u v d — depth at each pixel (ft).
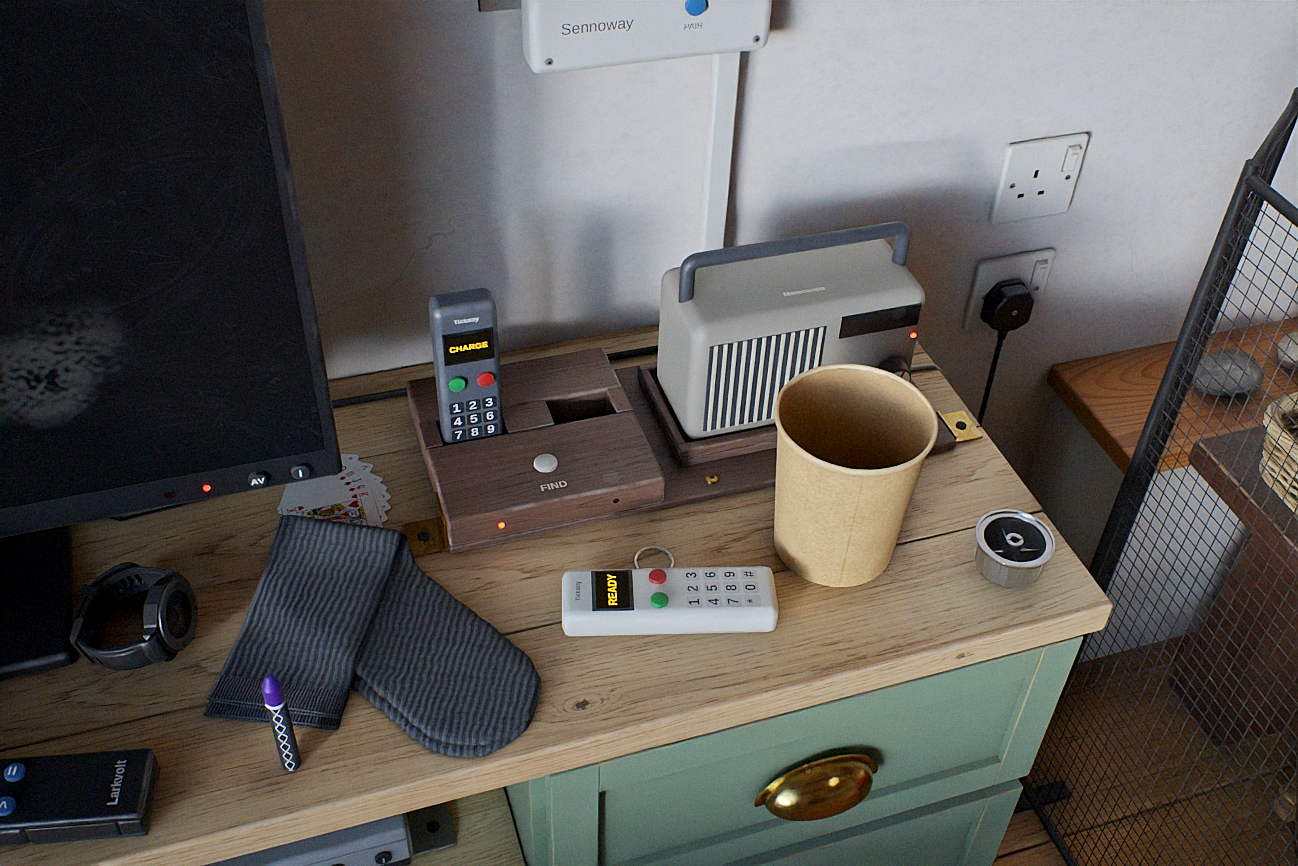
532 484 3.306
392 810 2.823
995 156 4.022
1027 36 3.764
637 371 3.797
